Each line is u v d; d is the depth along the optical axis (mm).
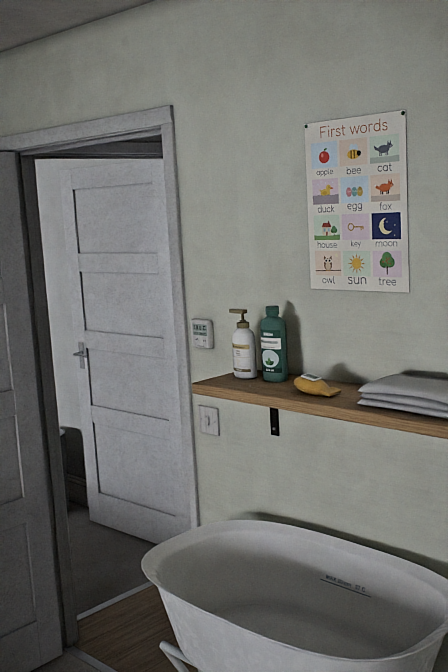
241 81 2197
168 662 3266
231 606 2223
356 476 2127
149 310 4169
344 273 2050
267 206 2200
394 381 1840
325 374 2148
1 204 3005
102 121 2620
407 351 1958
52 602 3299
